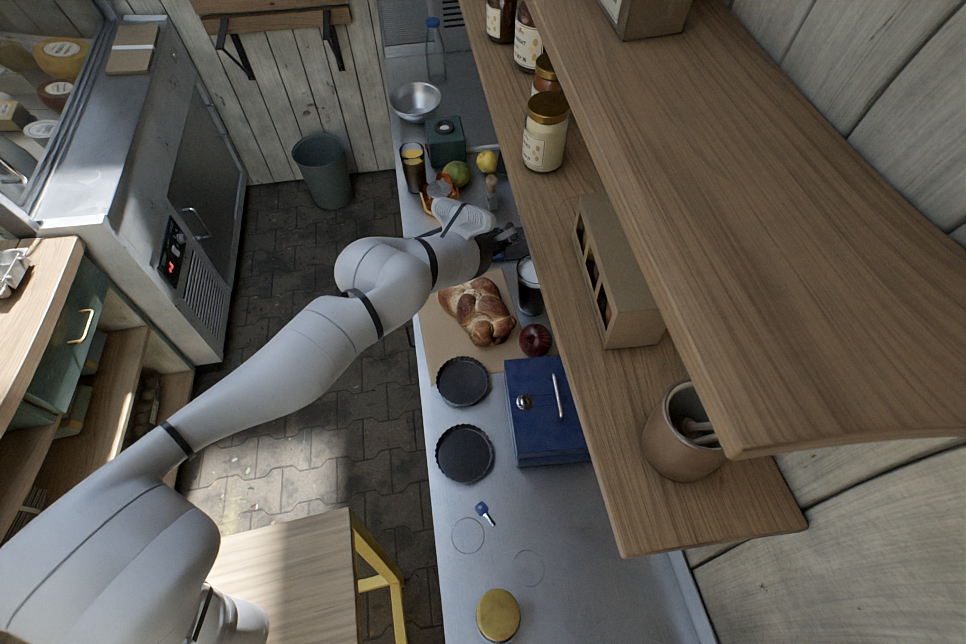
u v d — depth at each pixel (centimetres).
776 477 59.3
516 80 105.4
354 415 207.8
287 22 218.1
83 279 150.3
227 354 226.1
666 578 93.9
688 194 41.5
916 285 35.8
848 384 31.8
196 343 199.7
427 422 111.7
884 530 48.3
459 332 124.5
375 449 199.6
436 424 111.3
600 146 45.3
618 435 62.4
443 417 112.2
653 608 91.4
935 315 34.5
